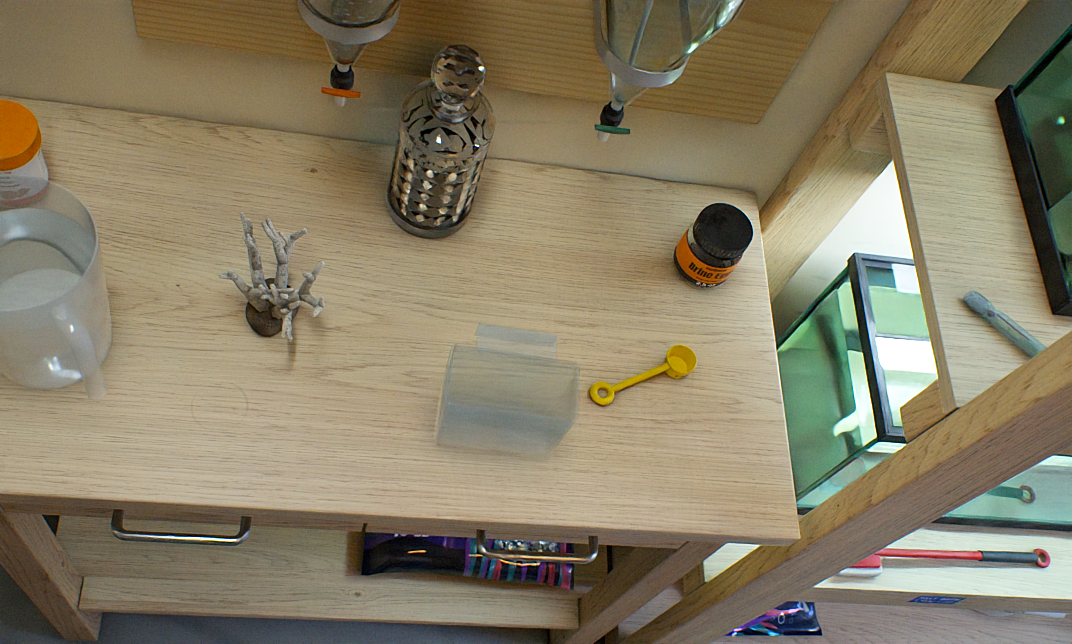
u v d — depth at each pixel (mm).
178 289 1109
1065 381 785
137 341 1073
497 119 1224
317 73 1151
